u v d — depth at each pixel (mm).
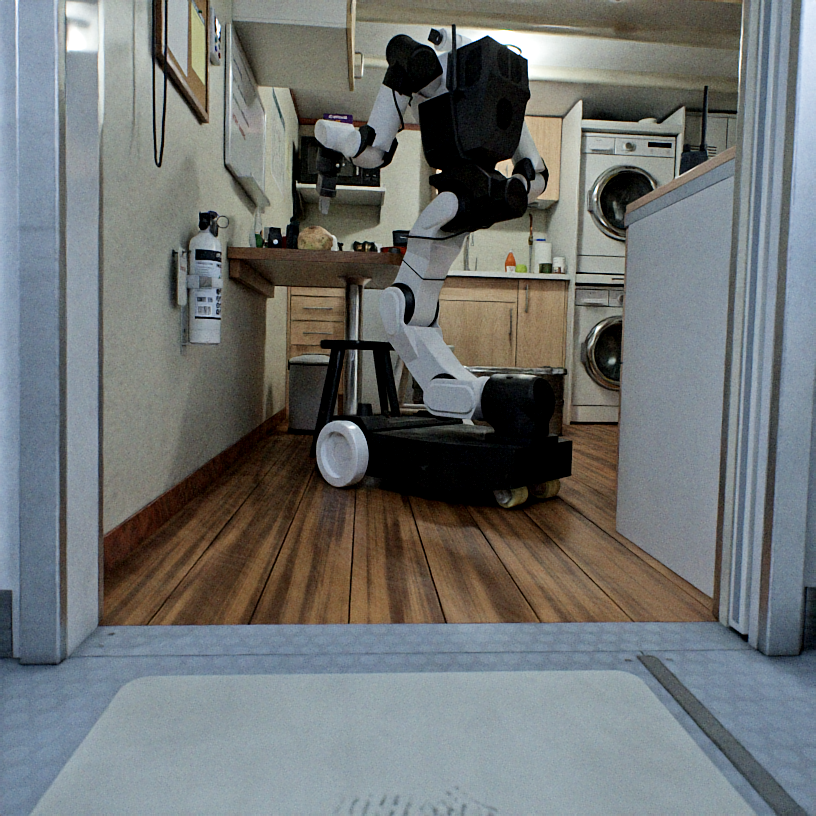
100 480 980
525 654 923
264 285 2826
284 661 884
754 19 998
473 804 610
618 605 1117
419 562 1317
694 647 960
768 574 934
